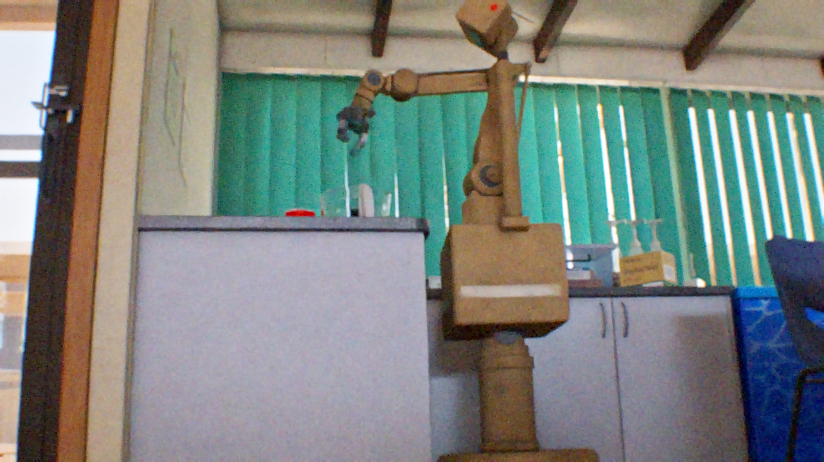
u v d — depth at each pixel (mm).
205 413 1853
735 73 4298
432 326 2930
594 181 3915
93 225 1868
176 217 1942
